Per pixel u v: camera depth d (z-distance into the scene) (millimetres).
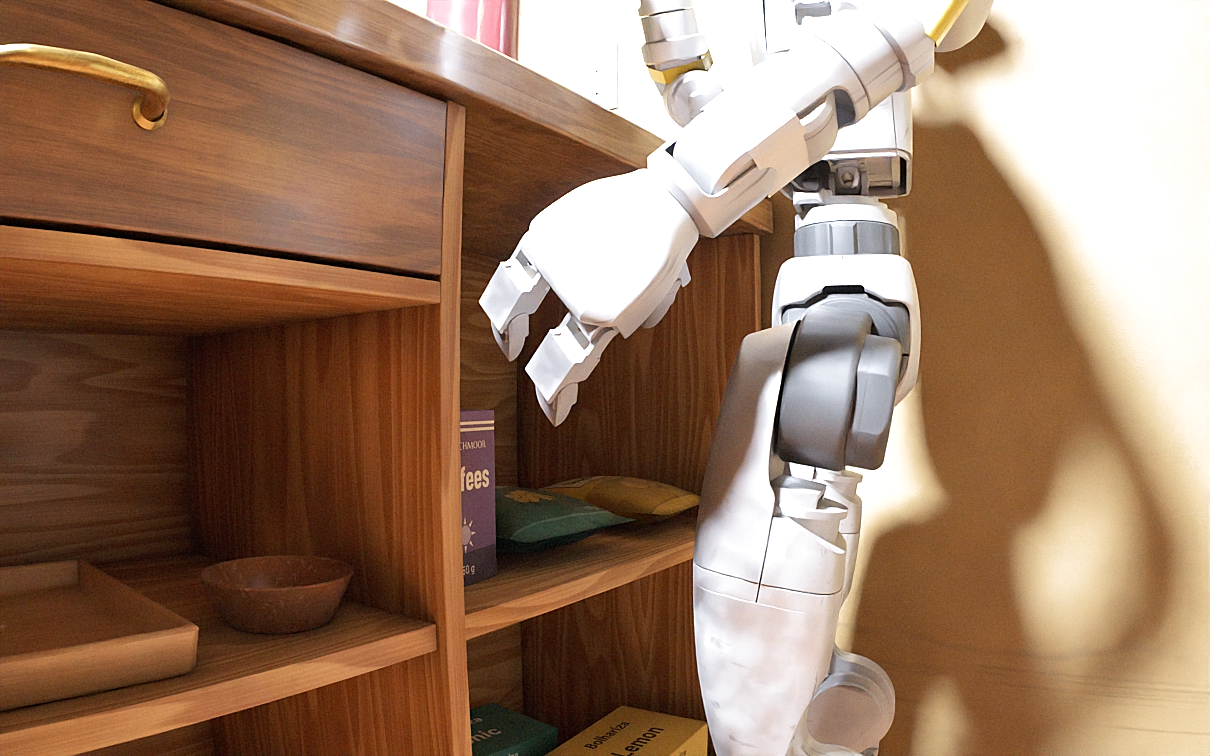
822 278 556
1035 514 822
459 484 540
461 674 537
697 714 1040
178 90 347
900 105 526
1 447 566
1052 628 806
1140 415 754
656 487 952
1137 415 756
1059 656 800
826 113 401
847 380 460
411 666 548
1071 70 778
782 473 563
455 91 511
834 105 407
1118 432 768
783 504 484
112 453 667
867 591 936
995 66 831
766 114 401
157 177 342
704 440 1034
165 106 322
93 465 649
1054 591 807
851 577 709
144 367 699
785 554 474
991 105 837
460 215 539
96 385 653
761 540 478
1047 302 813
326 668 448
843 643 951
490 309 472
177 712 358
